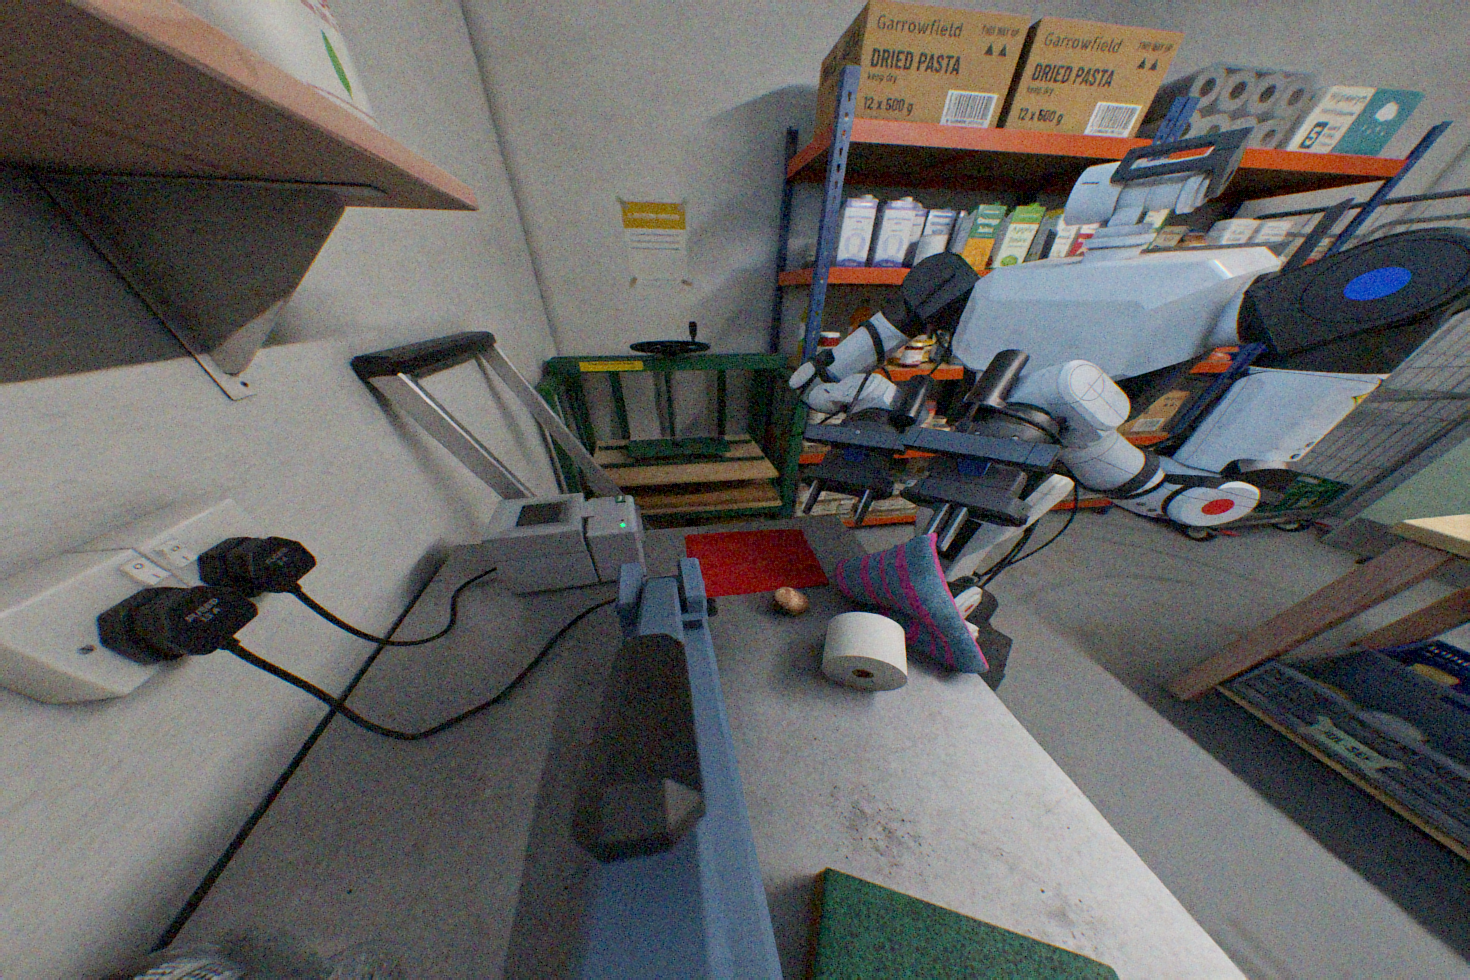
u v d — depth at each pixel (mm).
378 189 283
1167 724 1150
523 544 468
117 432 269
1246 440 437
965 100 1028
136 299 288
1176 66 1335
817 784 325
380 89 622
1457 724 936
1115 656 1366
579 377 1659
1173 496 471
